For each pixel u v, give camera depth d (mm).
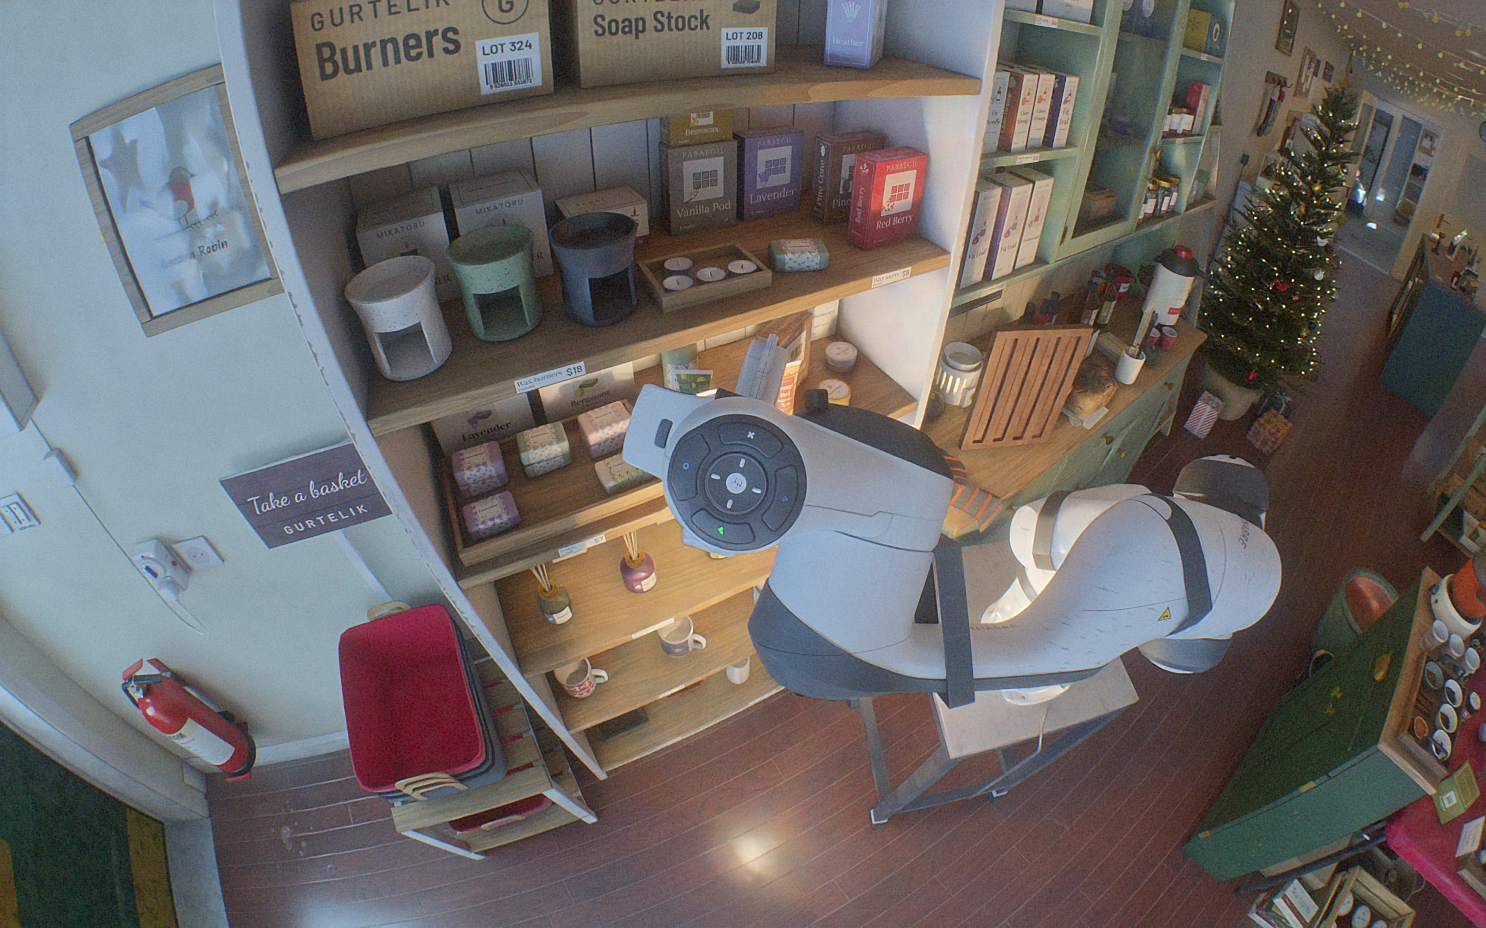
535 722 1270
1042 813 1137
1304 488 2105
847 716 1456
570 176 820
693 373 882
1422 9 1381
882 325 1063
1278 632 1494
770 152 887
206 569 720
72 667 507
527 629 896
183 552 670
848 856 1085
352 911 696
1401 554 1625
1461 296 2160
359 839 896
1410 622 710
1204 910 731
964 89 710
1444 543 1584
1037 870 989
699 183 843
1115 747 1276
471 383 554
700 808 1196
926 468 314
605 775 1229
